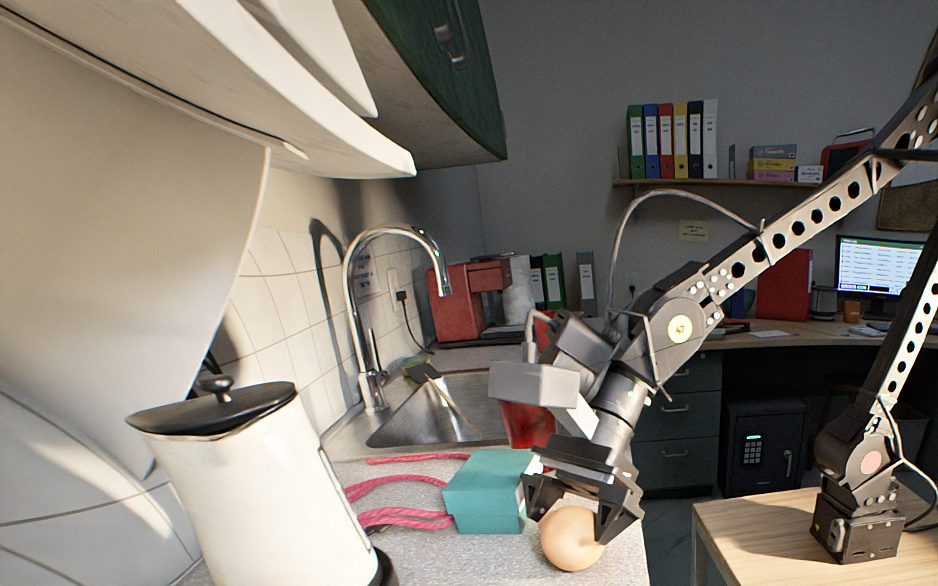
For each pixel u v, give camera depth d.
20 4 0.364
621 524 0.499
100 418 0.504
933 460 2.575
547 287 2.336
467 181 2.048
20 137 0.411
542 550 0.575
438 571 0.552
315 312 0.904
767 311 2.452
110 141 0.403
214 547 0.384
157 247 0.428
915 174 2.290
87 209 0.423
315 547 0.423
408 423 1.076
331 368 0.984
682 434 2.342
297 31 0.365
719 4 2.002
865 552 0.709
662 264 2.541
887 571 0.701
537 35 2.000
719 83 2.082
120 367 0.477
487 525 0.602
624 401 0.511
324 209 0.947
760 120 2.152
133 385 0.486
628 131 2.024
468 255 2.106
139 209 0.418
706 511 0.863
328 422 0.977
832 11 2.051
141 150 0.403
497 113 1.320
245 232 0.417
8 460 0.480
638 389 0.517
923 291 0.539
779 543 0.771
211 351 0.644
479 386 1.251
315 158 0.414
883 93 2.160
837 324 2.357
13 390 0.494
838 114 2.167
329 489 0.437
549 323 0.463
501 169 2.217
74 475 0.502
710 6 2.001
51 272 0.445
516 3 1.975
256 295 0.733
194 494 0.361
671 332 0.474
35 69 0.396
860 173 0.459
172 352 0.468
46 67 0.394
